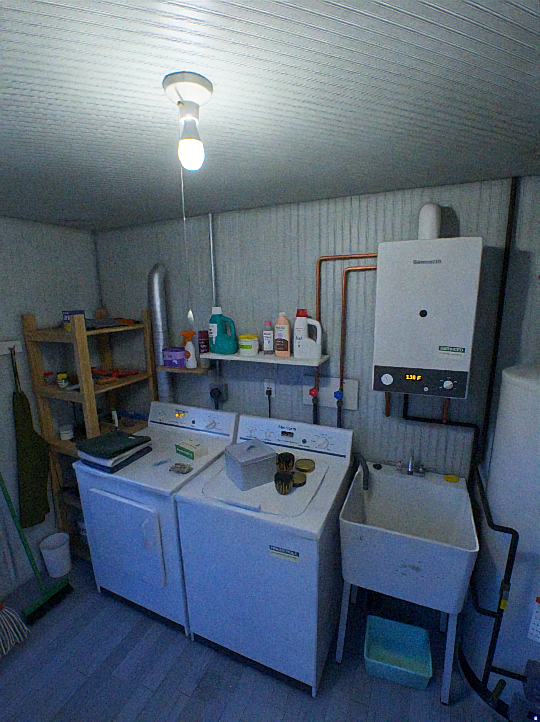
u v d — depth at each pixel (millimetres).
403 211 1597
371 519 1846
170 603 1755
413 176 1390
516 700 1302
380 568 1412
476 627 1461
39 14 534
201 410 2181
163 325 2241
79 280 2350
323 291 1834
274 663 1522
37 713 1429
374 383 1550
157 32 590
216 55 657
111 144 1042
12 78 695
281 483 1477
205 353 2007
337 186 1521
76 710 1447
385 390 1537
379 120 927
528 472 1189
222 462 1823
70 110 836
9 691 1512
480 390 1623
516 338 1518
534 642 1242
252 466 1542
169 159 1178
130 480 1656
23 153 1075
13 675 1583
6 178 1293
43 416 2144
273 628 1475
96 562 1963
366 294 1747
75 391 1975
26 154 1084
